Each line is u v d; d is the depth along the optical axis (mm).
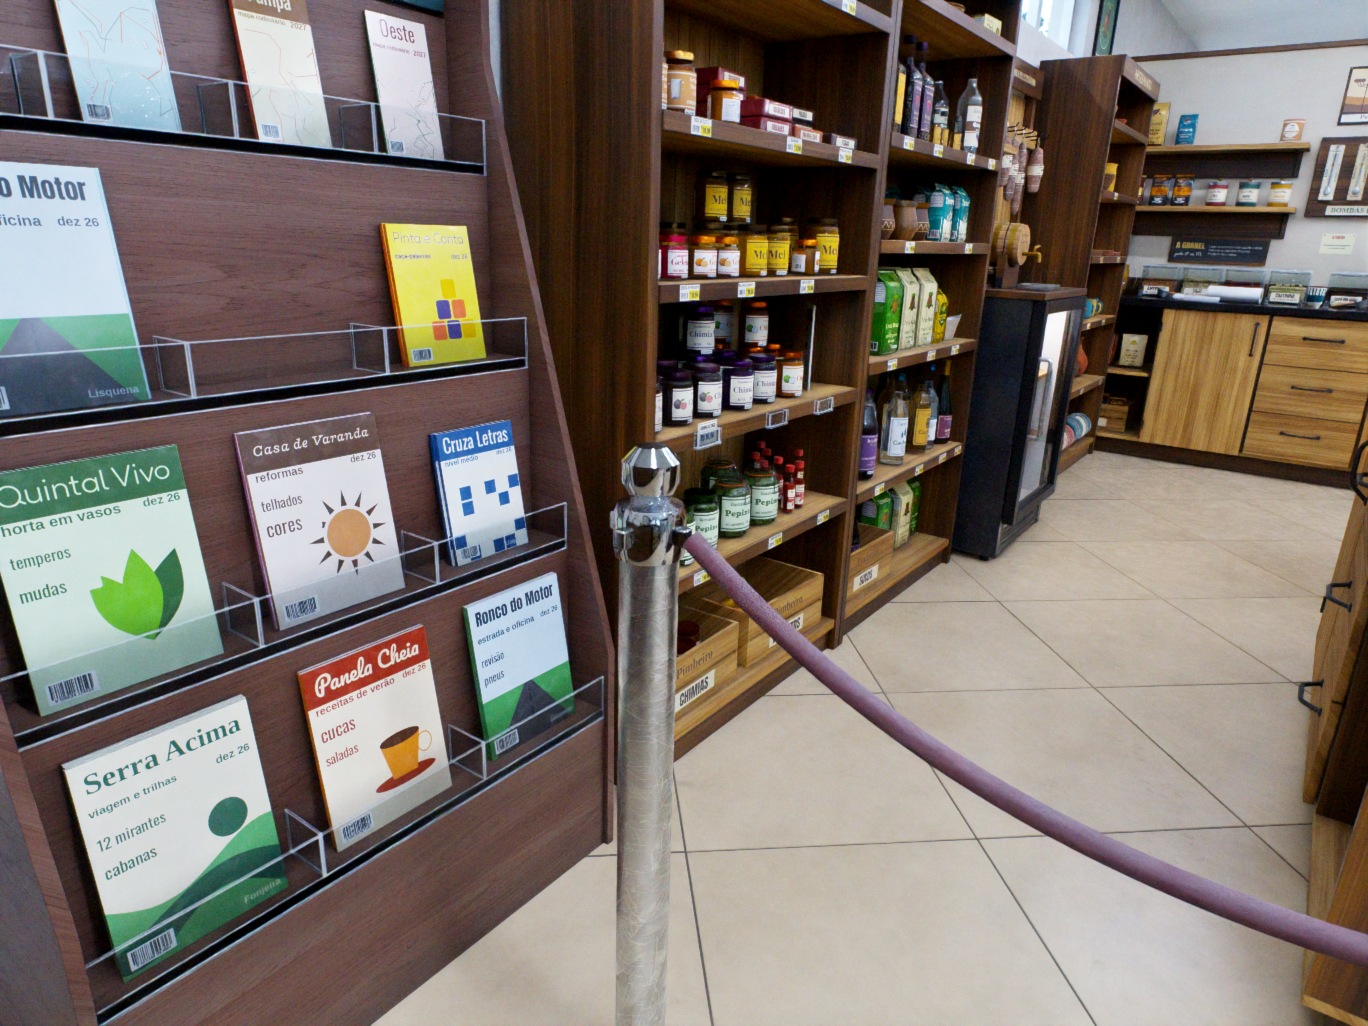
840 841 1774
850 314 2318
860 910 1593
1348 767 1663
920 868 1705
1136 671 2530
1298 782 2023
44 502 976
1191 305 4732
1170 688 2438
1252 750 2147
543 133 1622
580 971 1441
